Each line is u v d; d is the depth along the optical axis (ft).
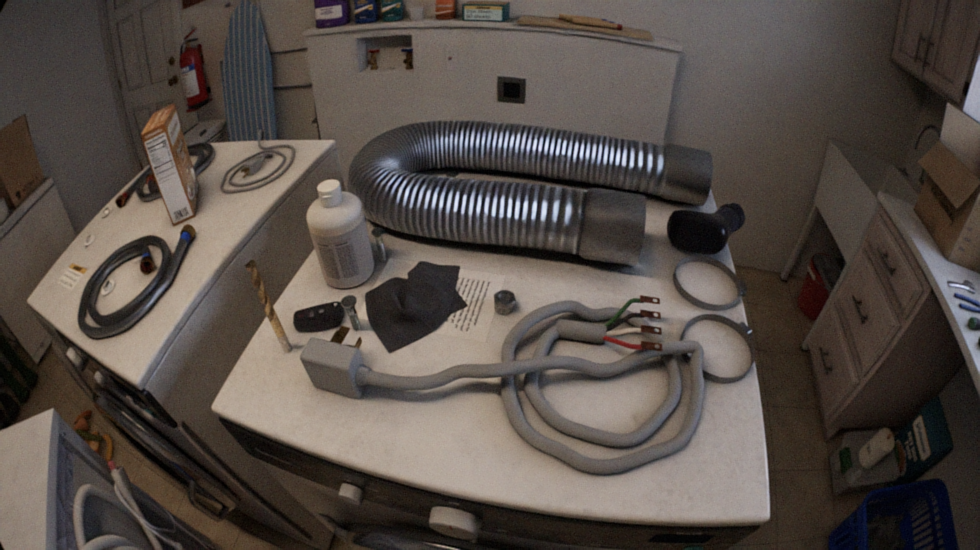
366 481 1.505
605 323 1.945
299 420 1.540
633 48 5.047
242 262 2.397
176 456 2.255
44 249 4.832
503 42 5.361
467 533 1.457
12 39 3.344
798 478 4.273
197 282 2.071
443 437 1.532
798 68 4.776
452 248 2.302
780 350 5.836
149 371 1.651
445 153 2.712
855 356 4.087
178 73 6.657
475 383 1.709
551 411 1.564
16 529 0.928
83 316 1.784
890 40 3.770
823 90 4.834
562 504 1.347
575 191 2.120
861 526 2.898
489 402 1.647
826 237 6.403
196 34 6.025
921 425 3.473
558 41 5.211
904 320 3.162
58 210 5.109
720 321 1.943
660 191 2.578
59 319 1.779
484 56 5.544
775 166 5.907
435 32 5.408
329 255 1.919
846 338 4.369
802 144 5.519
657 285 2.126
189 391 1.969
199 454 2.113
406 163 2.629
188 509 3.779
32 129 4.724
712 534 1.329
